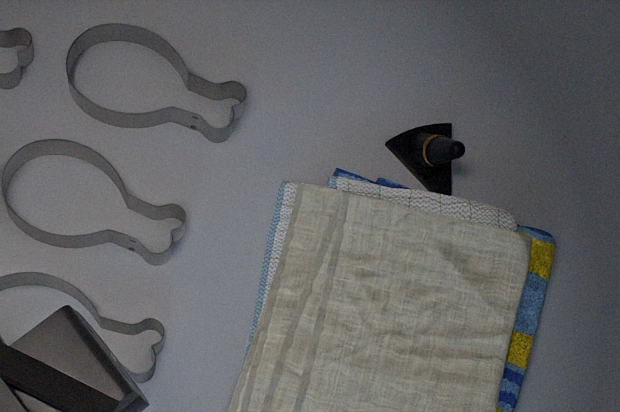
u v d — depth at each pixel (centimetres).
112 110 85.9
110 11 90.9
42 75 89.2
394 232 81.7
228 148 87.6
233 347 83.2
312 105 88.7
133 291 84.3
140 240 85.4
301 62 89.8
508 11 91.3
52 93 88.8
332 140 87.9
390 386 78.9
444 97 89.1
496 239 80.7
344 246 82.0
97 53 89.8
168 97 88.8
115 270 84.7
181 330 83.5
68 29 90.4
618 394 82.5
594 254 85.5
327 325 80.2
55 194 86.4
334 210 82.7
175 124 88.1
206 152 87.5
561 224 86.1
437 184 86.4
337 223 82.4
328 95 89.0
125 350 83.0
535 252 83.4
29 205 86.1
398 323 80.2
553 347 83.4
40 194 86.4
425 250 81.5
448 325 80.0
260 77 89.4
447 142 82.3
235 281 84.6
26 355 62.9
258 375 80.4
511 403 80.4
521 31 90.8
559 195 86.8
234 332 83.5
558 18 91.1
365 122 88.4
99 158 85.5
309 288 81.5
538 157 87.7
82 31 90.3
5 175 85.2
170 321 83.7
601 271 85.1
